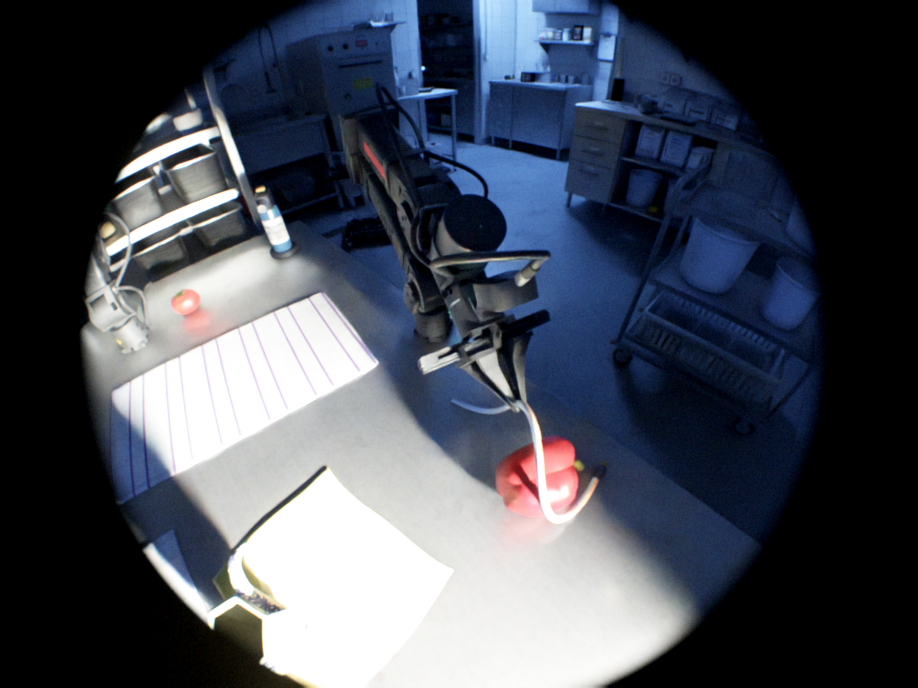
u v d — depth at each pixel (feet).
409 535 1.114
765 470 3.908
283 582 0.997
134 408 1.514
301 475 1.281
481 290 0.957
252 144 7.798
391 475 1.275
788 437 4.201
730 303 3.872
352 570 1.029
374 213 9.375
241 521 1.144
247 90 7.887
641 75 8.110
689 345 4.312
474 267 1.065
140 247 3.061
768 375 3.624
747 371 3.836
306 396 1.554
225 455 1.344
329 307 2.046
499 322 1.167
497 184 11.727
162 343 1.892
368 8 9.235
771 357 4.502
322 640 0.875
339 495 1.217
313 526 1.135
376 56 8.421
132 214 2.344
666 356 4.617
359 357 1.726
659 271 4.411
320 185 10.707
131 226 2.386
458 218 0.965
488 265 7.799
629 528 1.087
